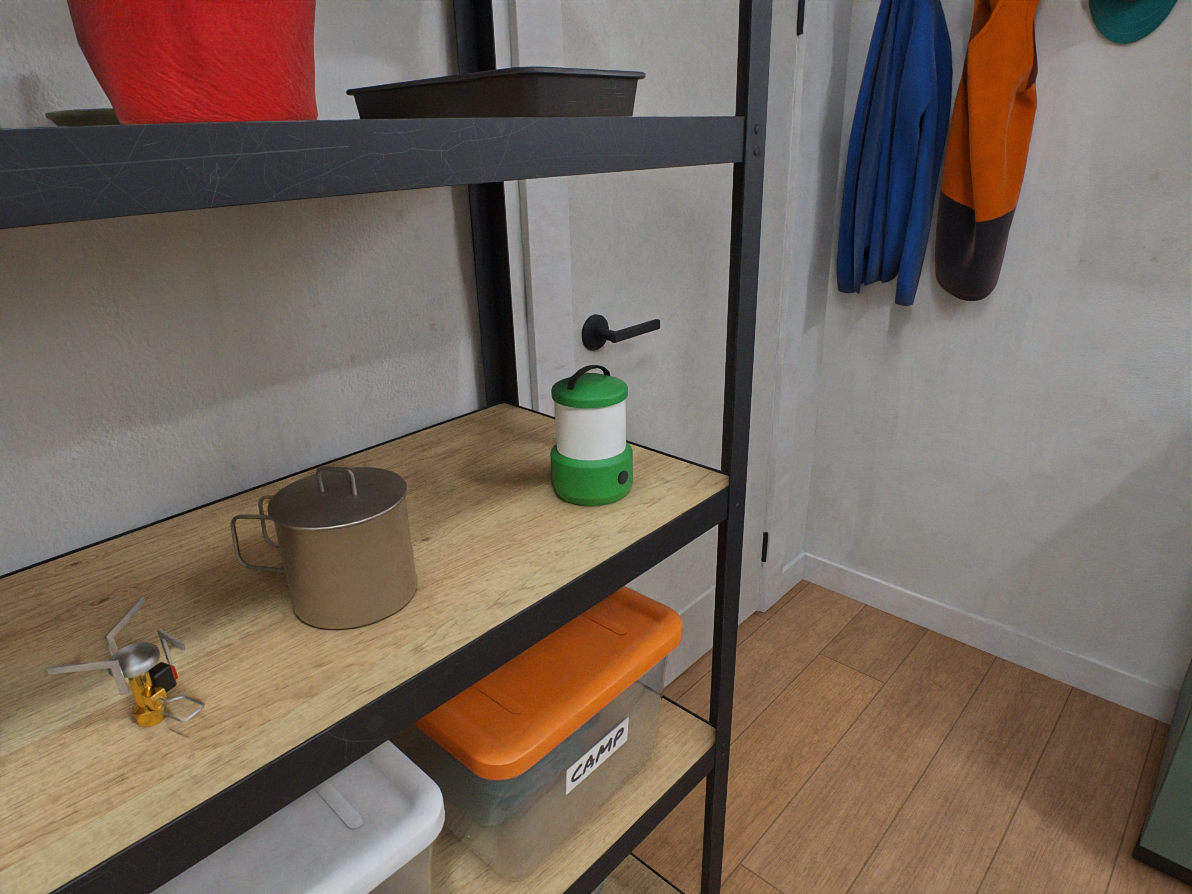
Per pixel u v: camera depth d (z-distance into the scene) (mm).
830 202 1844
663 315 1471
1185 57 1323
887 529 2039
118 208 353
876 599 2113
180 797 471
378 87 706
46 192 330
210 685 571
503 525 797
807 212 1737
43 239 700
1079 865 1356
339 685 569
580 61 1139
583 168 572
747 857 1402
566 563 723
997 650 1906
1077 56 1435
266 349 890
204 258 813
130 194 355
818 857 1396
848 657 1930
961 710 1739
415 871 852
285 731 525
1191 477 1514
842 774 1578
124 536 794
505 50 1034
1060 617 1784
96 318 750
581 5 1113
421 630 630
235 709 546
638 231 1354
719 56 1402
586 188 1216
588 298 1284
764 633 2033
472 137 491
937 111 1599
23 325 705
